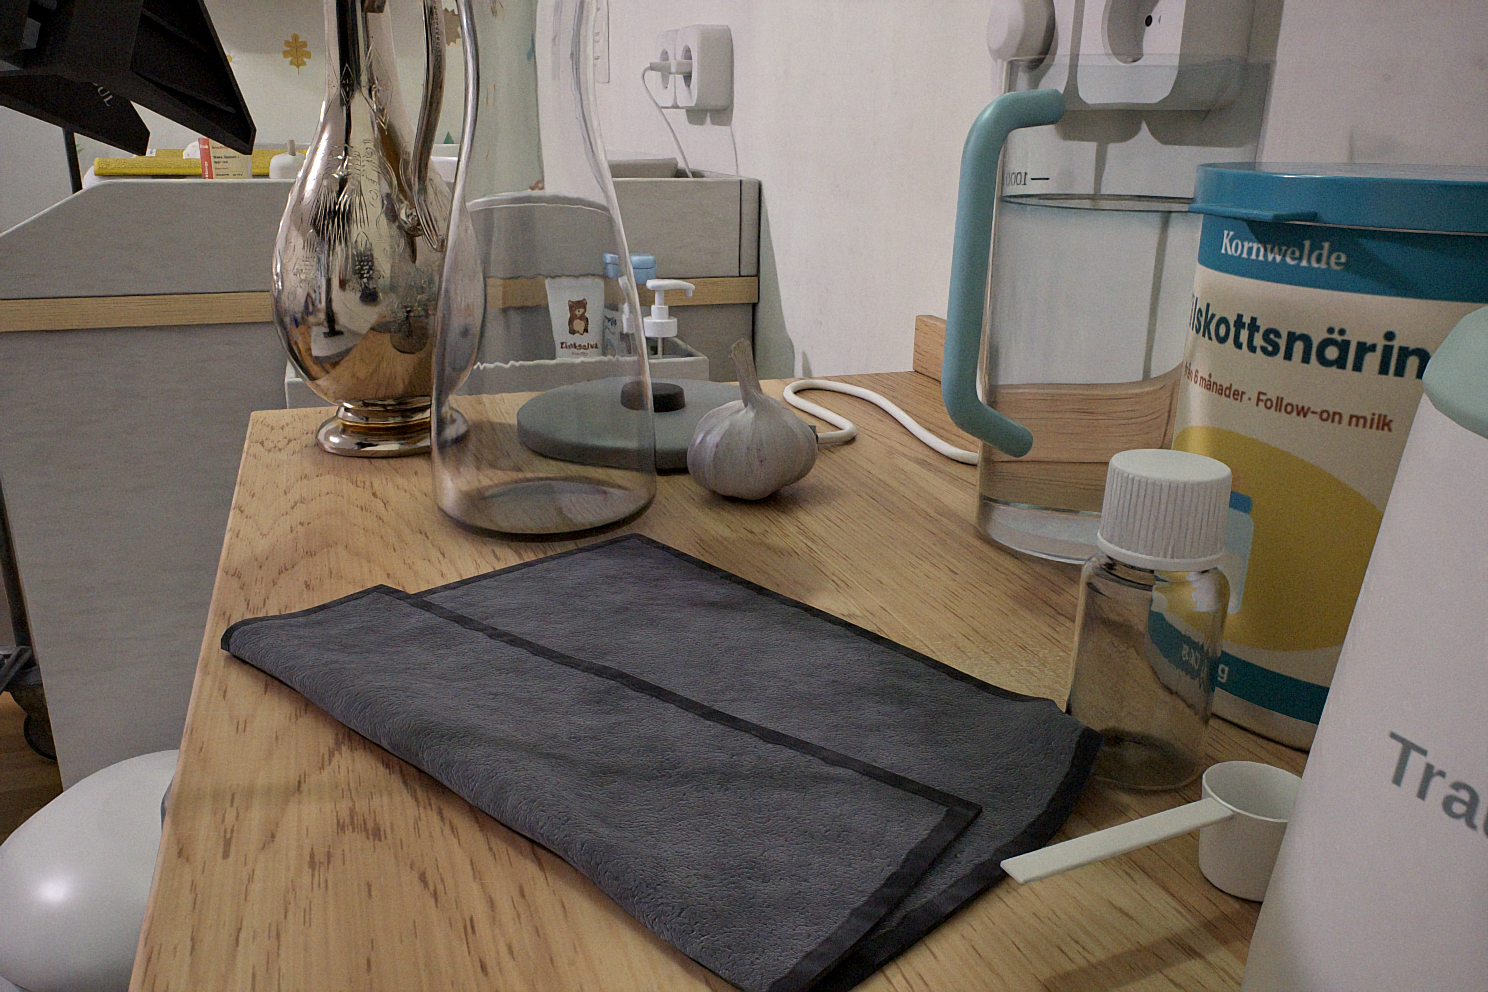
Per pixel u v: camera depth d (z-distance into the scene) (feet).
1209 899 0.889
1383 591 0.488
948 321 1.388
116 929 2.710
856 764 1.037
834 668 1.232
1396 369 0.974
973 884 0.888
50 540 3.363
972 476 1.932
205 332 3.332
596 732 1.088
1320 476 1.031
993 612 1.400
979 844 0.937
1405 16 1.483
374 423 2.005
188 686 3.620
